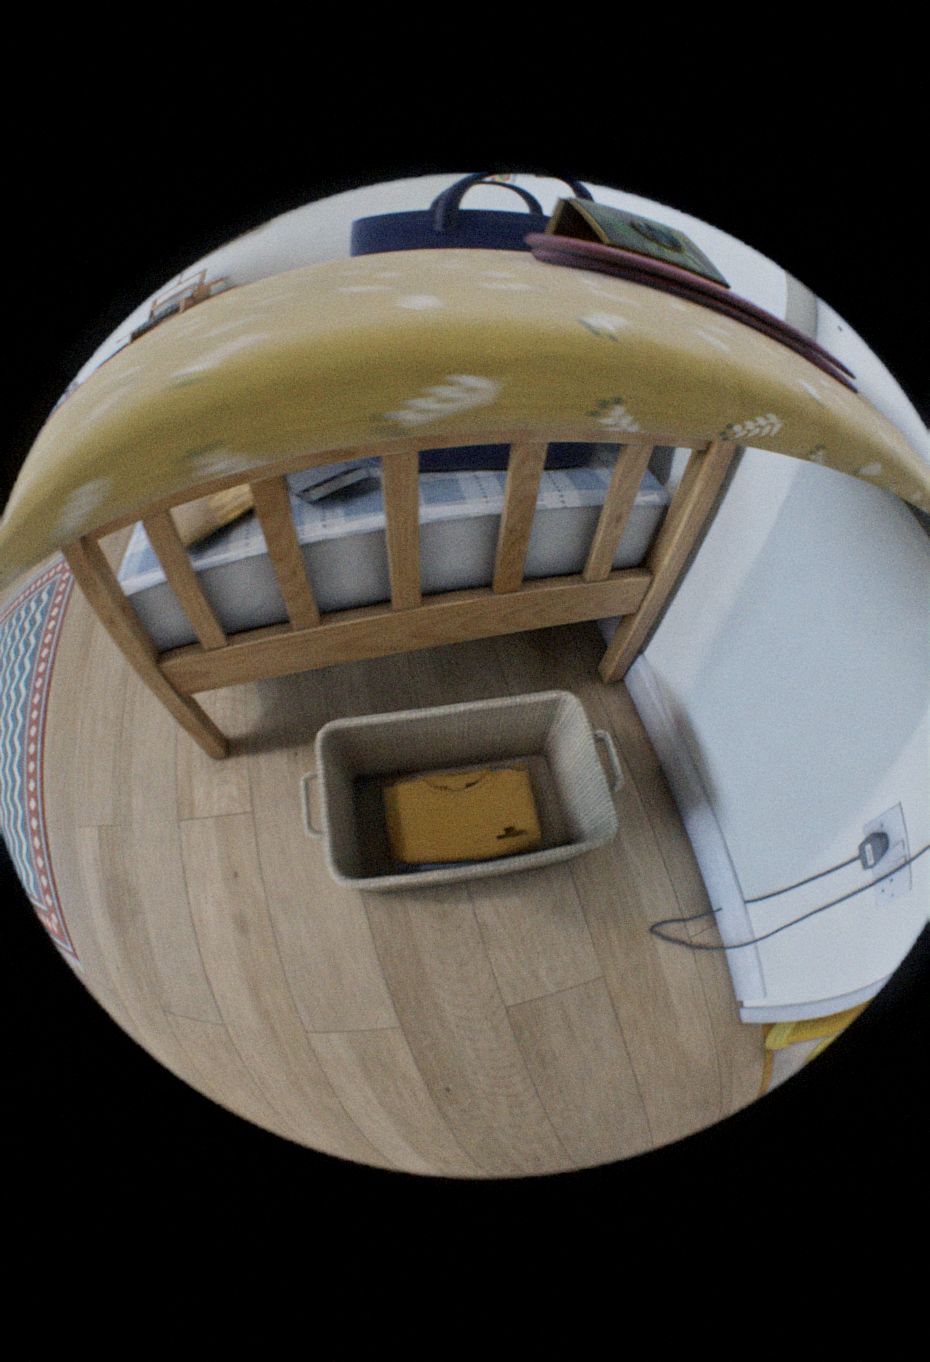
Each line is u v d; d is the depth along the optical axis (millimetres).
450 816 817
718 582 702
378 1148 409
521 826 817
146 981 561
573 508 658
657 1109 499
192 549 551
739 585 652
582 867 839
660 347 56
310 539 580
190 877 739
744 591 644
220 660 653
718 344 65
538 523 665
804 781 561
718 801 793
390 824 803
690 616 802
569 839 850
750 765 692
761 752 661
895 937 273
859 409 95
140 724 901
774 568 566
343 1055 586
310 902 759
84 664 964
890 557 343
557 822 879
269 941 702
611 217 113
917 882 273
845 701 468
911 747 342
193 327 73
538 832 807
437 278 76
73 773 792
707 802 819
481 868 623
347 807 786
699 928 769
